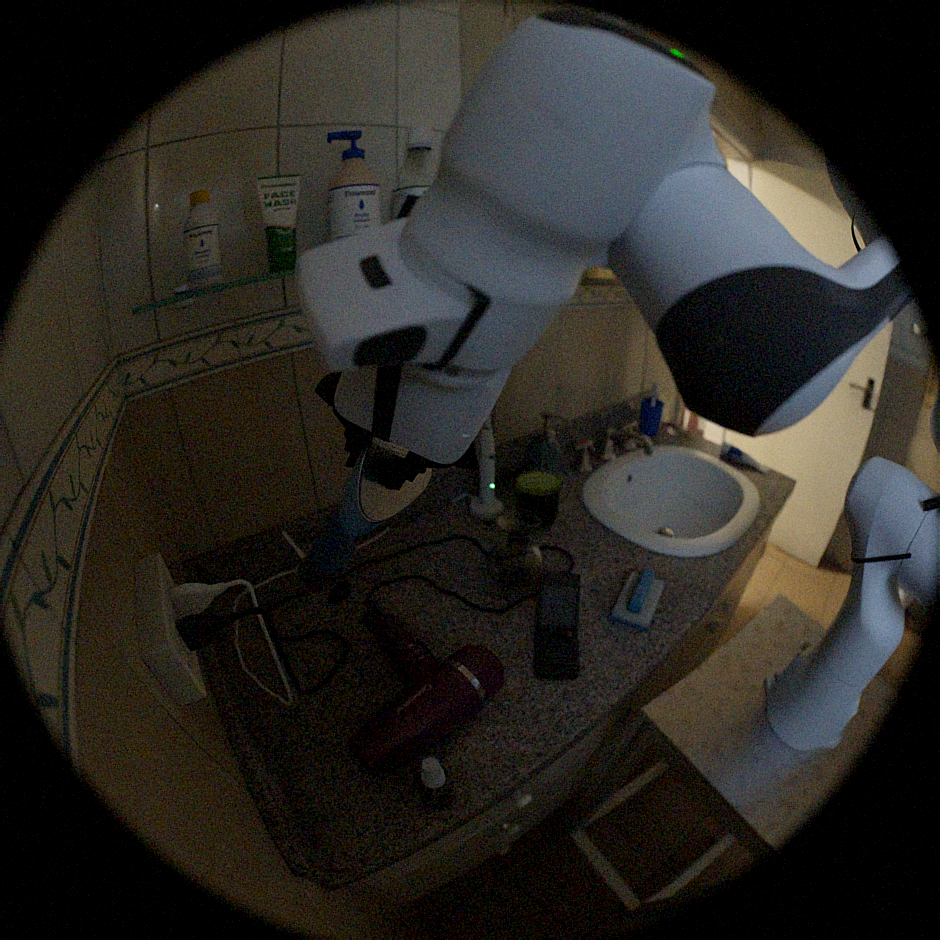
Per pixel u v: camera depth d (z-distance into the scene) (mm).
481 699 472
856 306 110
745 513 839
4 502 107
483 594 697
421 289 172
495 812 527
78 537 195
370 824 362
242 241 498
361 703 514
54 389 197
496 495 955
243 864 173
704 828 831
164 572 330
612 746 855
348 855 323
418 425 283
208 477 613
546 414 896
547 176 117
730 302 129
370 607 660
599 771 986
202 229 391
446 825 366
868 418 1341
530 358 934
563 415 1081
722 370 140
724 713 470
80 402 263
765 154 1328
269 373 615
